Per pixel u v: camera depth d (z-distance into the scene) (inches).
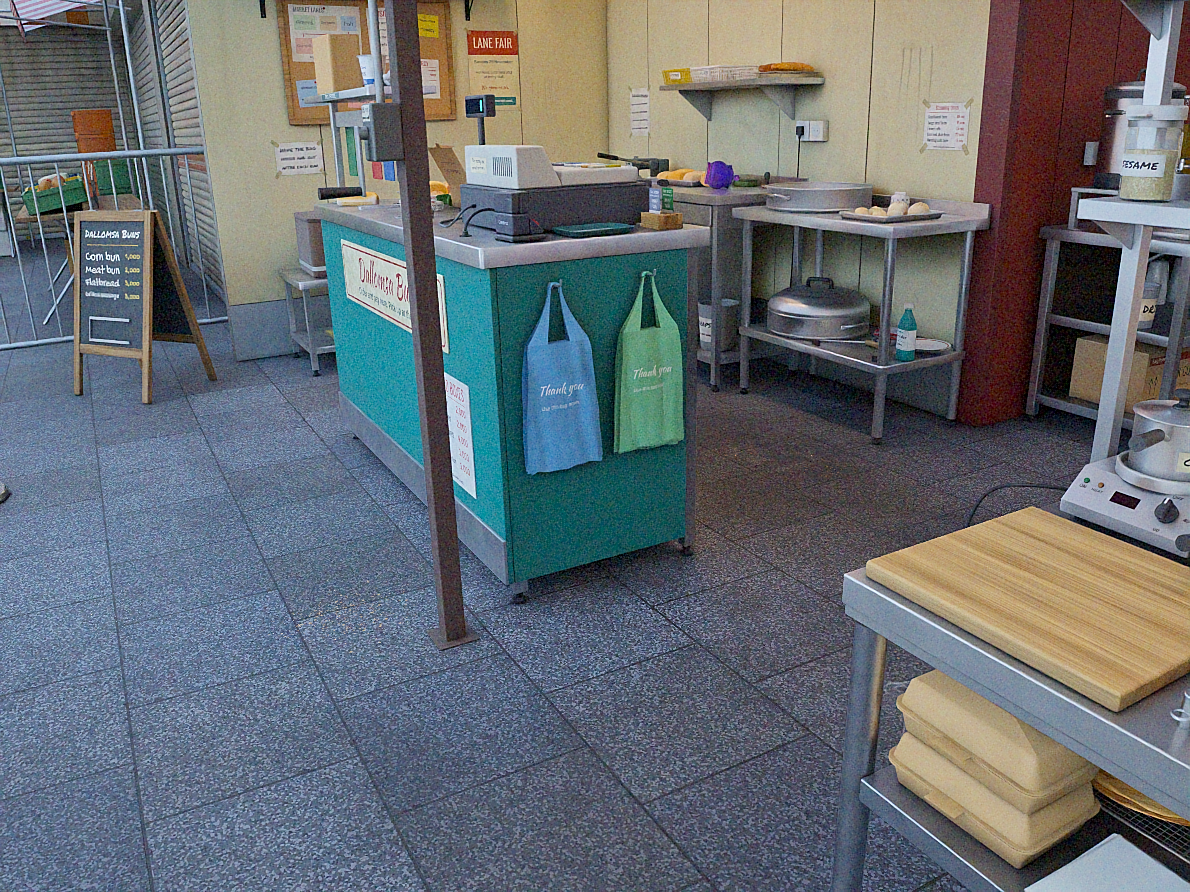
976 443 134.25
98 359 197.75
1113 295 146.64
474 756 70.47
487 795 66.29
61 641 87.24
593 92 214.30
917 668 80.15
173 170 314.87
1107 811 42.55
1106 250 142.47
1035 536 45.30
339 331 134.43
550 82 208.51
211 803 65.74
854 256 156.91
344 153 190.95
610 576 97.99
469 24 195.98
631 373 89.23
